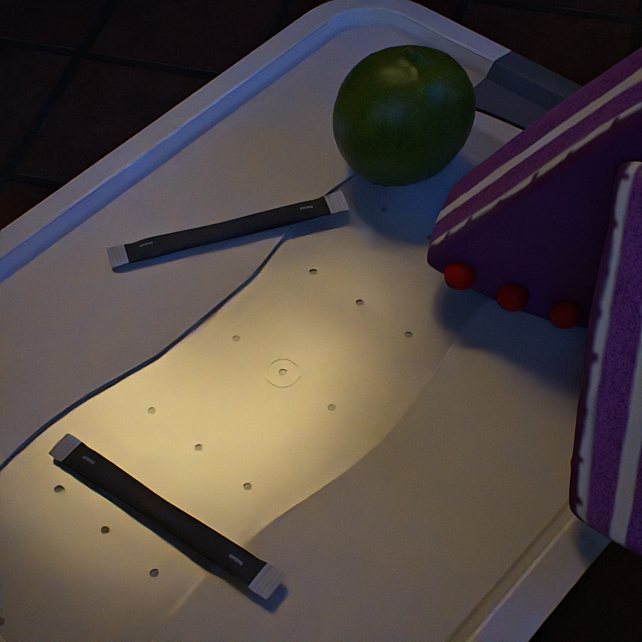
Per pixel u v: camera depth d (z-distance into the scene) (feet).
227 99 1.659
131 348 1.427
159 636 1.195
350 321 1.453
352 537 1.259
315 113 1.663
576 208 1.189
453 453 1.318
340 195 1.546
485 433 1.333
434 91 1.403
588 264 1.275
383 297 1.473
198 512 1.293
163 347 1.428
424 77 1.403
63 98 2.773
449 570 1.227
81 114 2.737
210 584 1.231
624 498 1.102
